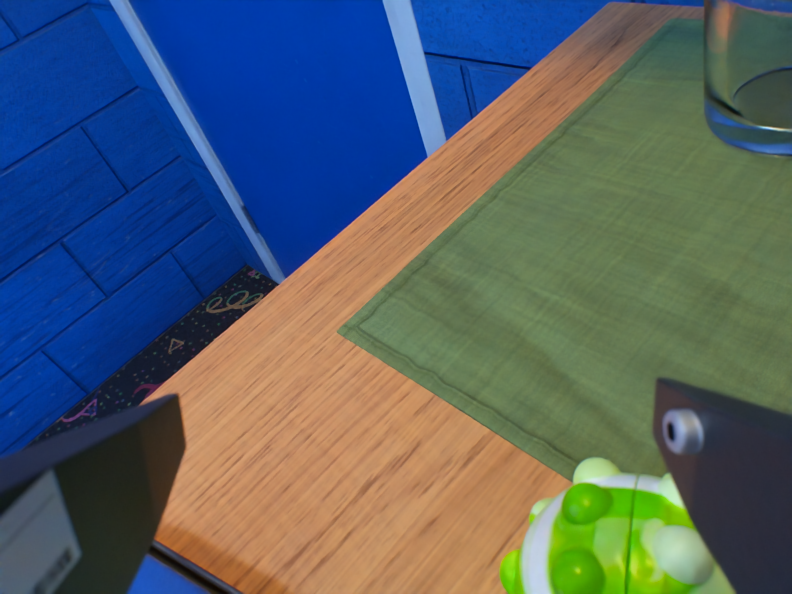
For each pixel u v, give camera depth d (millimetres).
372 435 249
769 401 212
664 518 139
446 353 266
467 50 653
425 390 257
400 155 912
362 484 235
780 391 213
